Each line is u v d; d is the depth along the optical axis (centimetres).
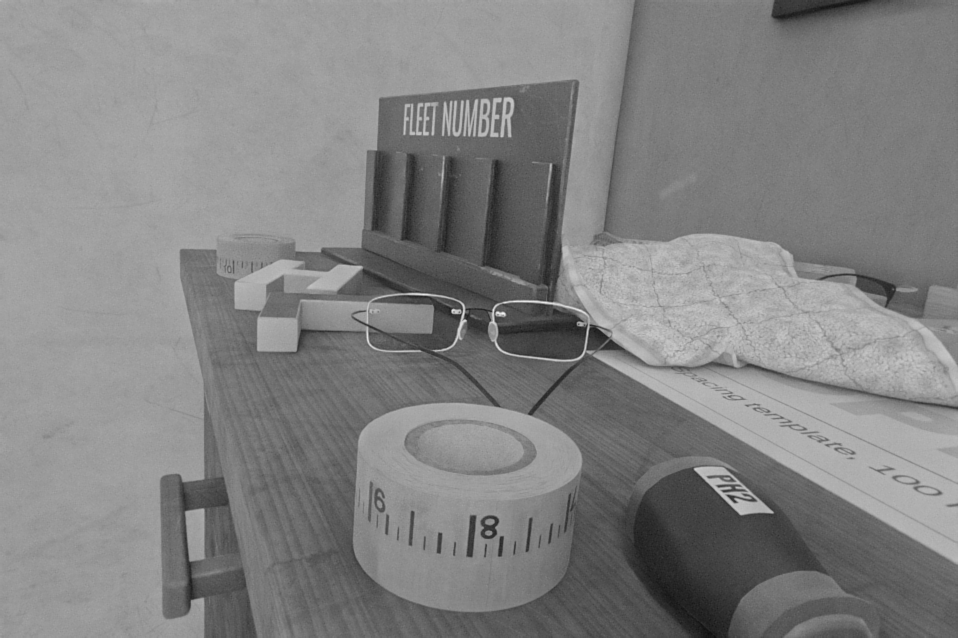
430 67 96.1
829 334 36.6
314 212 93.8
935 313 54.3
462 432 19.6
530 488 15.9
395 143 63.9
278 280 44.8
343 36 89.7
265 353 34.1
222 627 52.6
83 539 91.1
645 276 45.1
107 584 94.0
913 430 31.3
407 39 93.6
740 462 25.9
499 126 48.7
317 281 44.3
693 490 16.4
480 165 49.2
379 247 65.4
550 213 43.9
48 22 75.6
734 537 15.0
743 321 39.3
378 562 16.4
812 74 80.4
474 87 99.8
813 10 79.5
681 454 26.1
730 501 15.7
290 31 86.7
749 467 25.5
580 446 26.0
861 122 75.1
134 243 84.7
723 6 92.3
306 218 93.5
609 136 112.9
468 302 47.4
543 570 16.4
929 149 68.8
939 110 68.0
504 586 15.8
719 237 49.7
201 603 101.0
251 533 19.3
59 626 92.6
